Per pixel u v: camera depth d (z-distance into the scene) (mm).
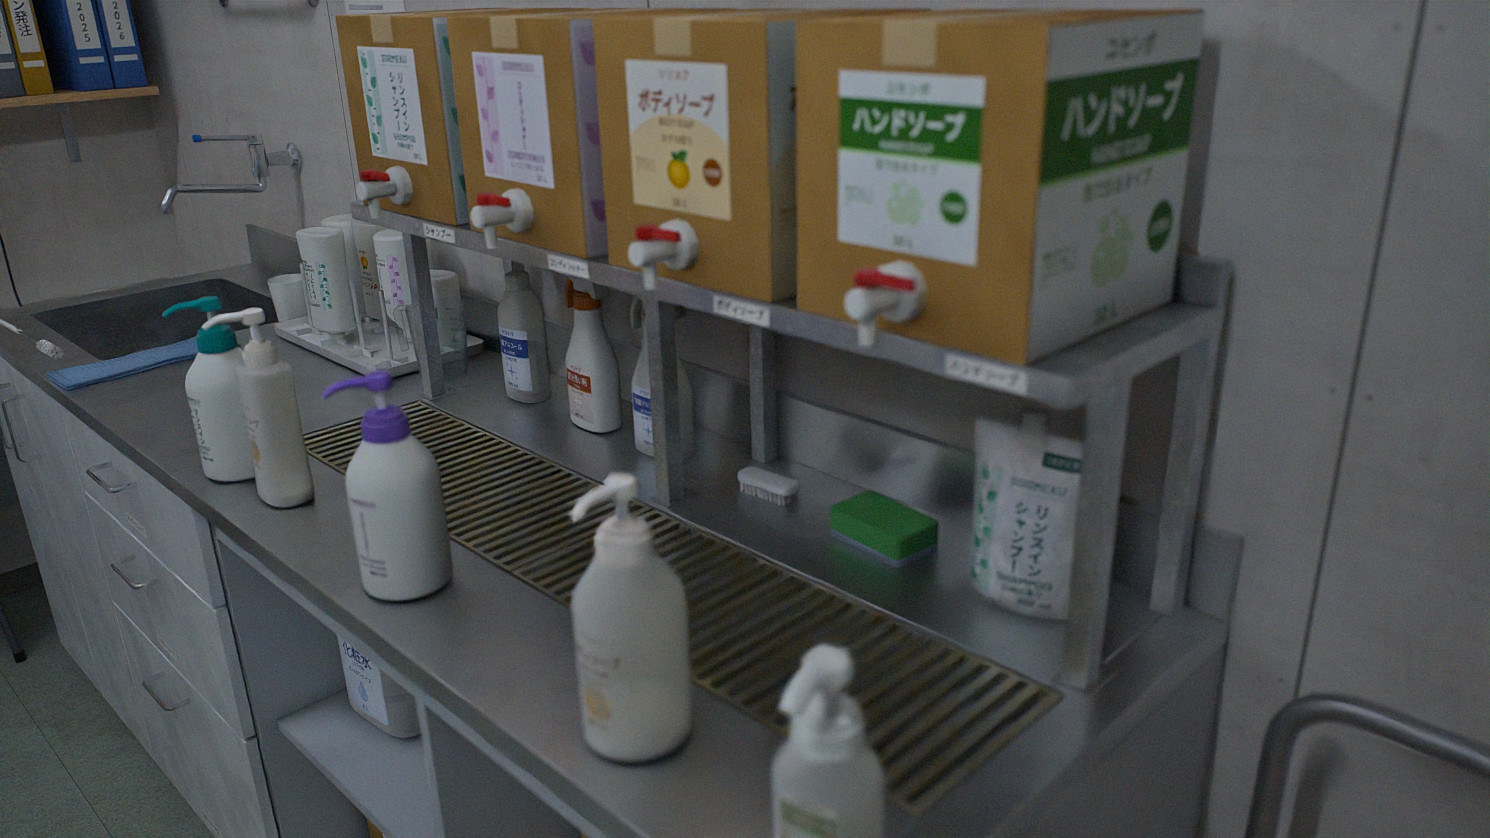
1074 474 1064
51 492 2130
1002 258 854
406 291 1935
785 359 1464
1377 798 1057
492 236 1274
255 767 1648
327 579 1226
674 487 1373
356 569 1245
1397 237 914
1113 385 891
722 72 1010
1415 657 996
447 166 1391
